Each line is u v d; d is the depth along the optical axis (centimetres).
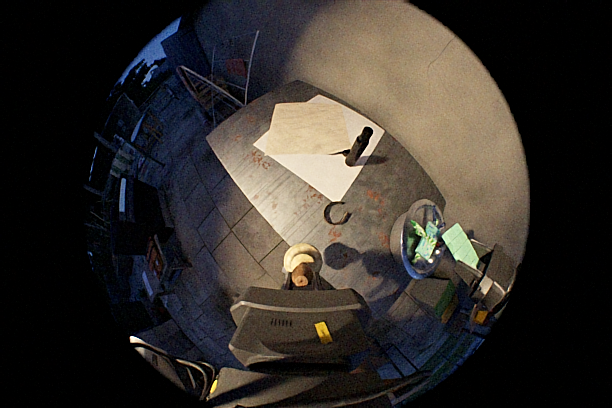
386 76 31.0
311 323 6.0
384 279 37.1
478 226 27.2
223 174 129.9
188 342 59.7
